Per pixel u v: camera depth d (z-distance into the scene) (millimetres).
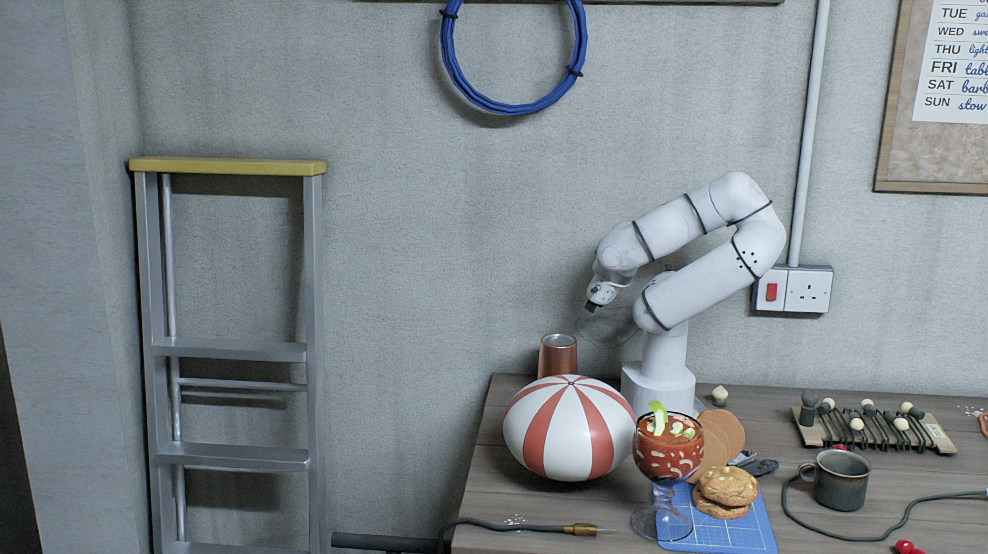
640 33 1726
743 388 1913
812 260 1832
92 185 1714
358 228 1914
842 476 1469
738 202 1574
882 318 1855
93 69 1701
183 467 2017
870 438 1680
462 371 1996
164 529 1981
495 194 1858
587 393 1513
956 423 1776
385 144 1850
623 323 1919
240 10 1794
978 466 1629
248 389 2068
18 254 1762
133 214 1874
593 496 1536
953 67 1676
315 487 1913
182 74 1848
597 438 1462
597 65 1754
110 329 1801
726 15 1699
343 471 2111
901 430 1672
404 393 2028
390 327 1980
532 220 1868
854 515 1489
